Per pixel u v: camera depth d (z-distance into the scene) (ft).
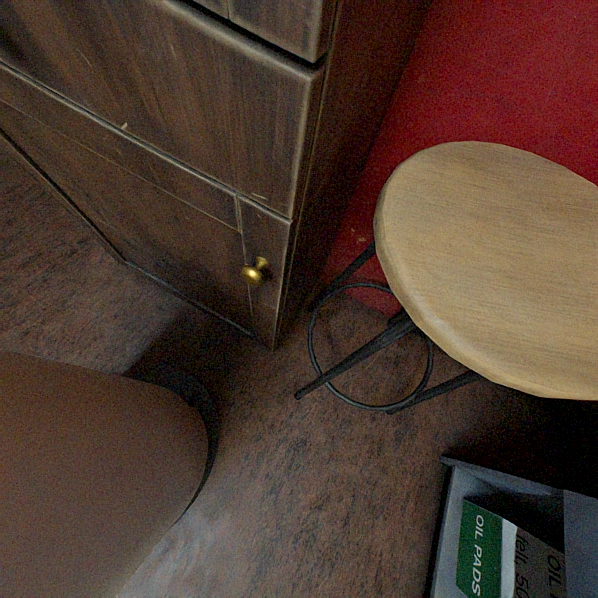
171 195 1.109
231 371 2.665
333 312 3.073
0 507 0.558
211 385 2.588
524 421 2.861
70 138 1.086
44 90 0.914
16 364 0.810
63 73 0.792
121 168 1.134
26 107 1.061
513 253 0.909
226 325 2.604
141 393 1.463
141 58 0.613
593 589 1.303
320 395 2.687
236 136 0.653
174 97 0.652
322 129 0.642
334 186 1.148
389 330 1.128
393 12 0.695
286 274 1.192
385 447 2.573
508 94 1.170
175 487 1.497
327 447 2.506
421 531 2.351
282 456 2.428
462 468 2.344
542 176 1.085
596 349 0.787
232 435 2.442
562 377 0.734
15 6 0.690
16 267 2.802
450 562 2.103
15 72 0.925
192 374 2.605
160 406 1.572
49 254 2.902
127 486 0.981
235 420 2.494
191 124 0.695
